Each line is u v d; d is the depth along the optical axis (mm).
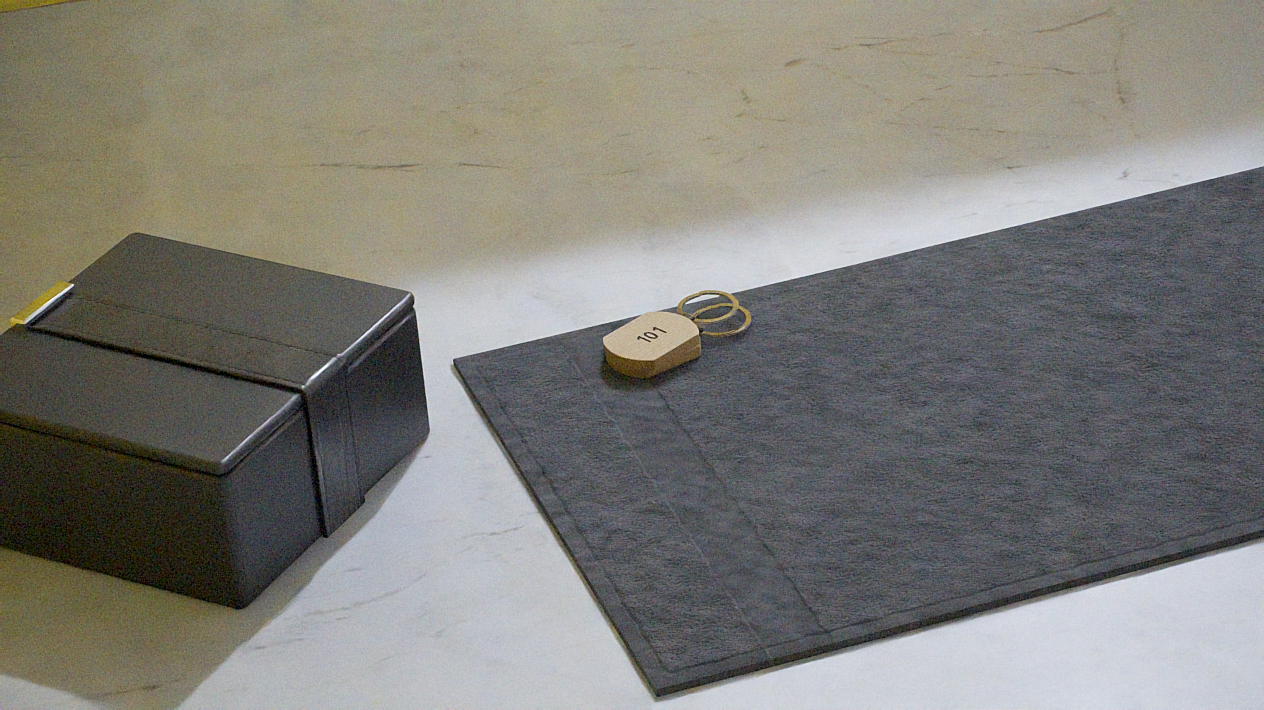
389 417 1703
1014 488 1661
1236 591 1589
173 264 1741
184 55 2111
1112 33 2053
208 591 1628
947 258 1843
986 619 1584
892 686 1547
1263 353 1746
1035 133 1959
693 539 1644
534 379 1771
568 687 1562
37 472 1644
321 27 2130
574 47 2085
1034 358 1756
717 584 1613
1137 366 1743
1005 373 1746
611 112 2014
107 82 2088
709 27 2095
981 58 2038
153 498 1616
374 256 1894
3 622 1634
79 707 1575
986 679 1547
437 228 1915
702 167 1952
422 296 1855
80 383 1653
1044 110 1980
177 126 2035
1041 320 1785
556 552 1650
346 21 2135
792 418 1725
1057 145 1946
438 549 1659
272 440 1618
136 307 1704
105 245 1924
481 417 1753
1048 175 1918
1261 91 1981
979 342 1772
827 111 1997
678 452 1706
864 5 2106
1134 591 1594
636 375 1765
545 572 1637
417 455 1728
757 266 1858
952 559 1617
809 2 2114
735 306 1797
